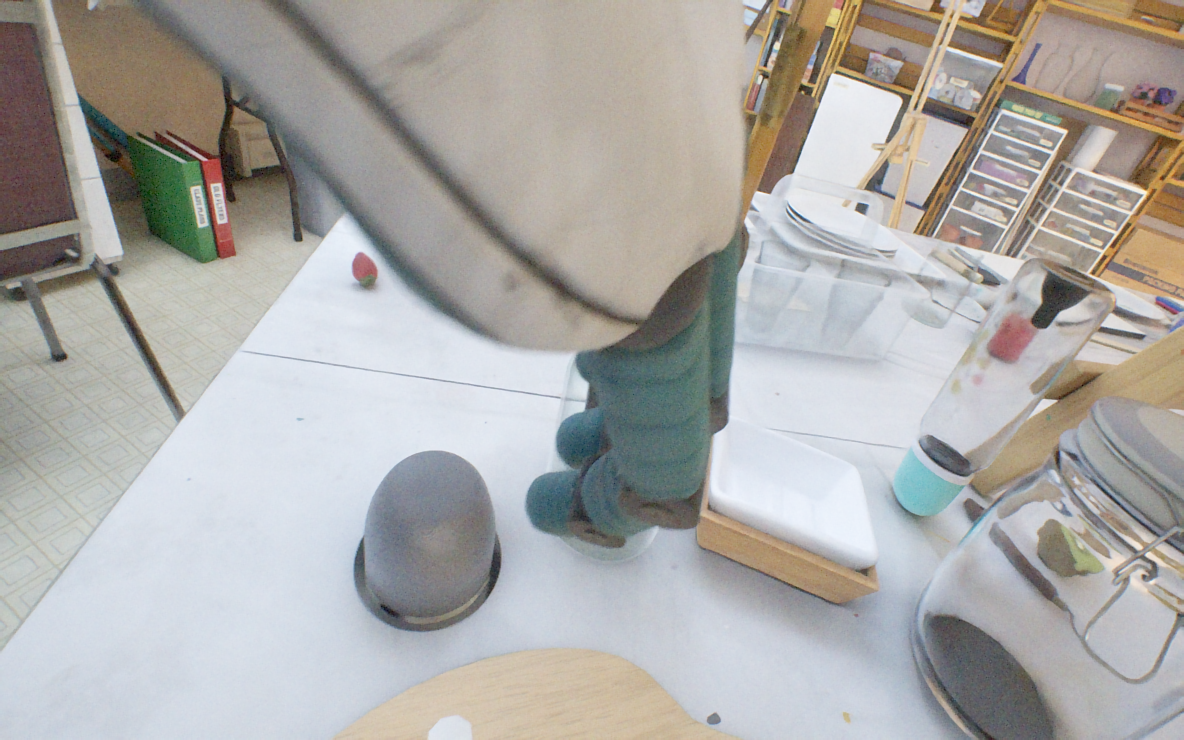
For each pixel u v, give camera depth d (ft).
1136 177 9.778
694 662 0.964
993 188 10.940
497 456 1.228
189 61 6.283
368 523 0.871
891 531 1.374
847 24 10.903
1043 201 10.192
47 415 3.800
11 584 2.944
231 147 7.030
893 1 9.808
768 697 0.947
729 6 0.189
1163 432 0.779
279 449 1.091
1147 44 9.194
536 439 1.304
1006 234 10.377
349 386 1.281
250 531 0.942
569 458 0.449
